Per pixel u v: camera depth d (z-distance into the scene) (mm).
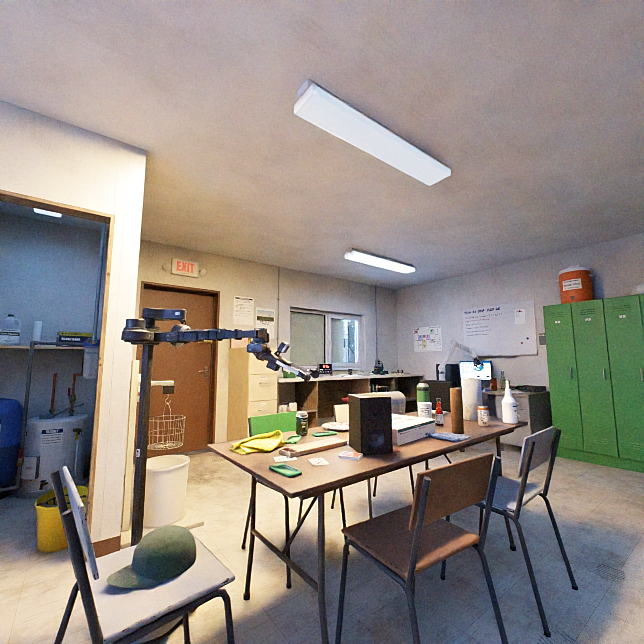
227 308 4441
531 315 4575
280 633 1352
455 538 1232
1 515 2393
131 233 2138
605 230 3636
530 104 1850
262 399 3911
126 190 2144
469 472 1150
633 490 2829
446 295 5693
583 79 1682
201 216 3271
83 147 2020
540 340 4459
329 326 5592
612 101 1825
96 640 773
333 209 3131
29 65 1591
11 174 1802
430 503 1049
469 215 3264
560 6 1333
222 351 4341
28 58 1554
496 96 1794
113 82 1695
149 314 1641
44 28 1414
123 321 2062
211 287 4335
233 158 2340
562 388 3843
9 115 1820
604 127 2030
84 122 1977
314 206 3069
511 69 1626
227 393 4327
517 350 4690
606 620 1406
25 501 2638
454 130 2061
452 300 5593
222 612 1467
